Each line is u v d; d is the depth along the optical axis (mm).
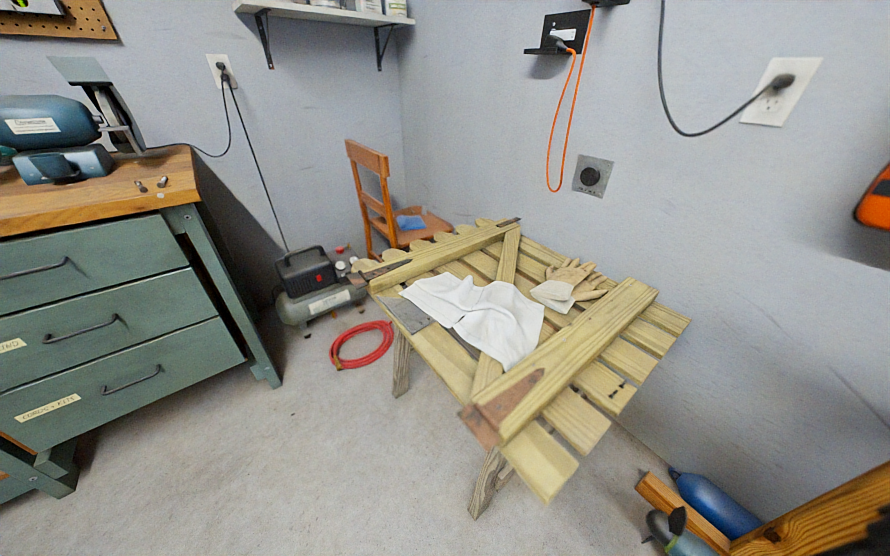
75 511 896
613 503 941
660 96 672
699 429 912
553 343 661
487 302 754
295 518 893
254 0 951
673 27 661
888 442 610
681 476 939
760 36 568
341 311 1654
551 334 734
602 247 968
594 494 960
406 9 1272
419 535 867
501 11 977
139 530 863
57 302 710
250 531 866
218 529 868
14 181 773
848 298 589
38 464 844
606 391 605
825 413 671
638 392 1040
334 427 1121
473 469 1013
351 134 1551
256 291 1611
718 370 816
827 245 588
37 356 724
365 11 1255
